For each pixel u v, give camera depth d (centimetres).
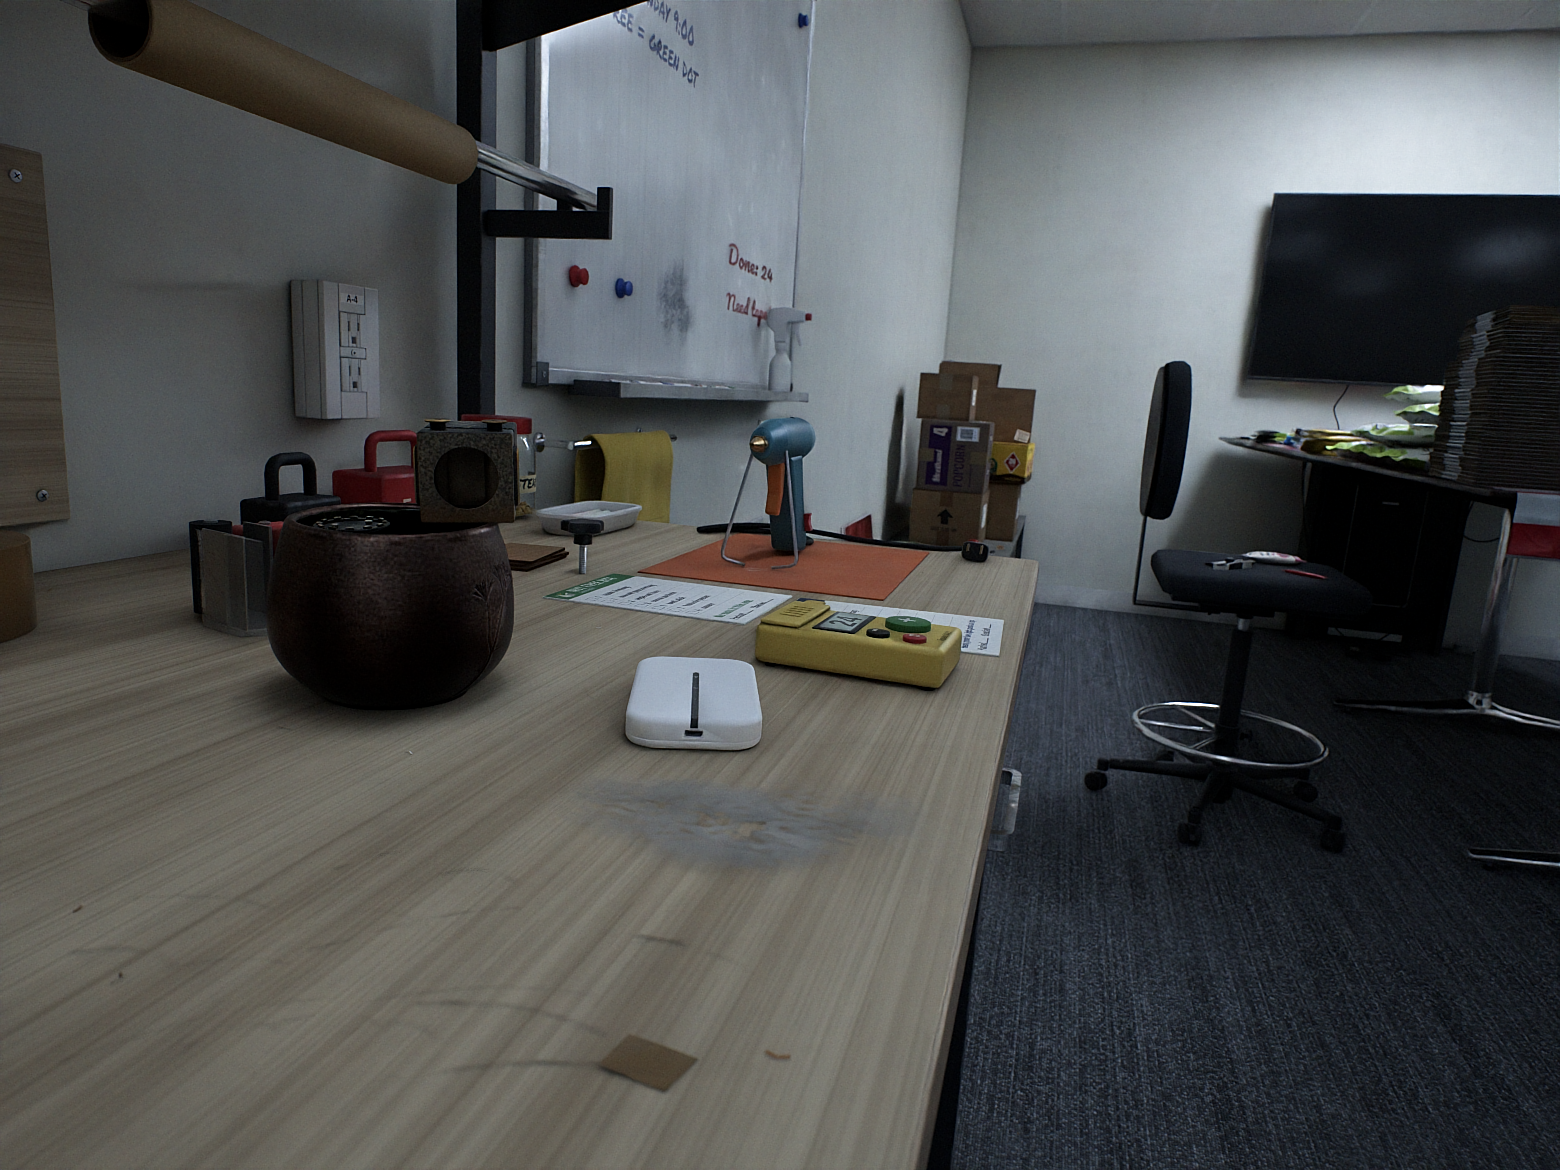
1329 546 464.8
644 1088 21.9
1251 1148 142.2
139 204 72.5
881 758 42.6
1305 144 458.4
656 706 43.2
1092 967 185.8
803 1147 20.4
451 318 110.0
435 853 31.9
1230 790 259.7
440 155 76.1
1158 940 196.8
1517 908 219.2
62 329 68.1
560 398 135.4
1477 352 193.0
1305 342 465.3
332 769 38.0
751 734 42.4
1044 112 486.1
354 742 40.8
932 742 45.0
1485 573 468.2
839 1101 21.8
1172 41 465.6
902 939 28.5
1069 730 321.4
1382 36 443.2
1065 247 494.0
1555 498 167.2
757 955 27.3
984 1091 150.6
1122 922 202.8
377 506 49.6
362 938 26.9
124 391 73.0
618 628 62.2
